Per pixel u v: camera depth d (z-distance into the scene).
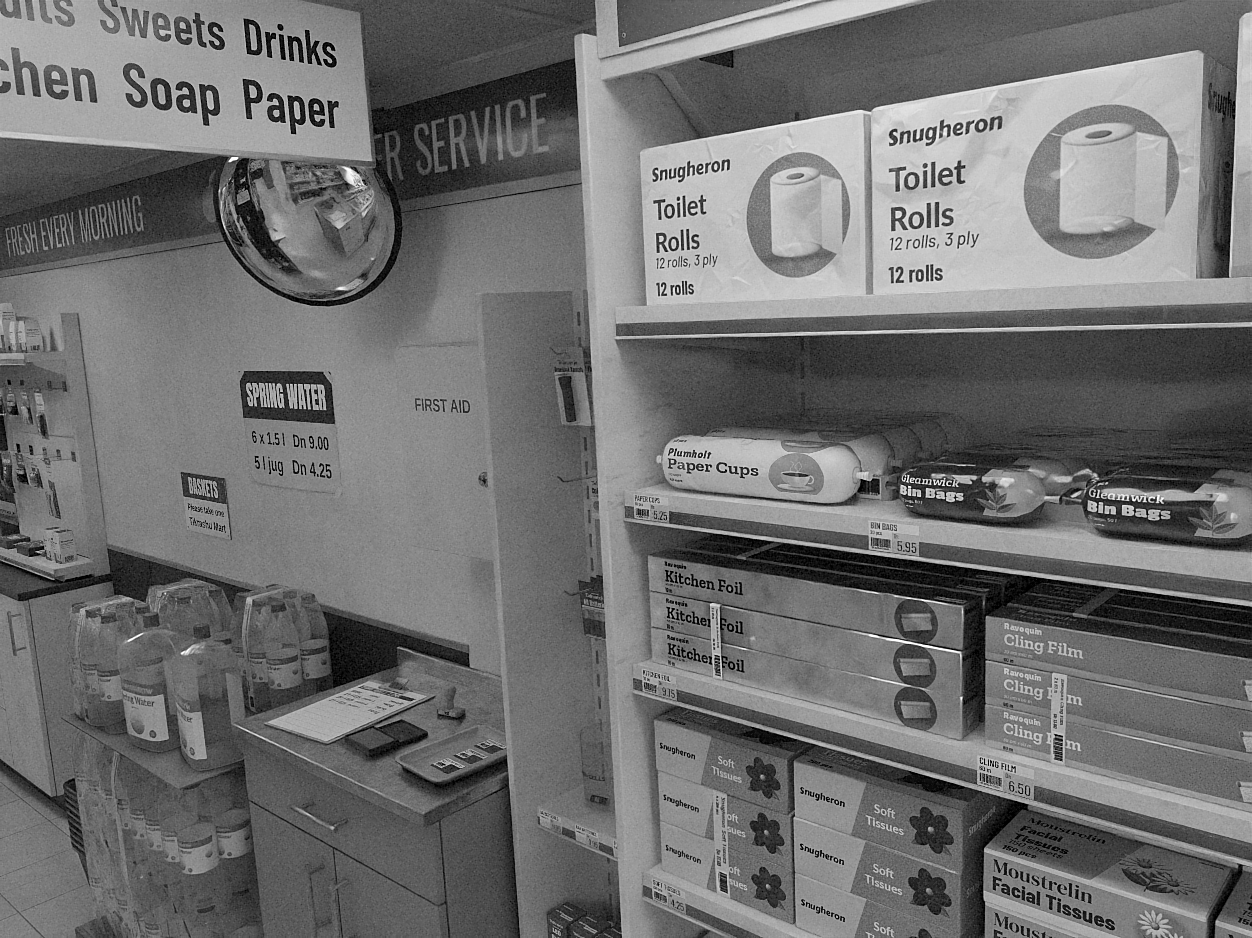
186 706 2.431
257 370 3.031
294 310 2.850
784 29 1.153
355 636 2.882
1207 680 0.986
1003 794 1.115
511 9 1.855
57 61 1.174
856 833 1.284
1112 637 1.041
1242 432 1.318
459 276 2.364
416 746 2.201
